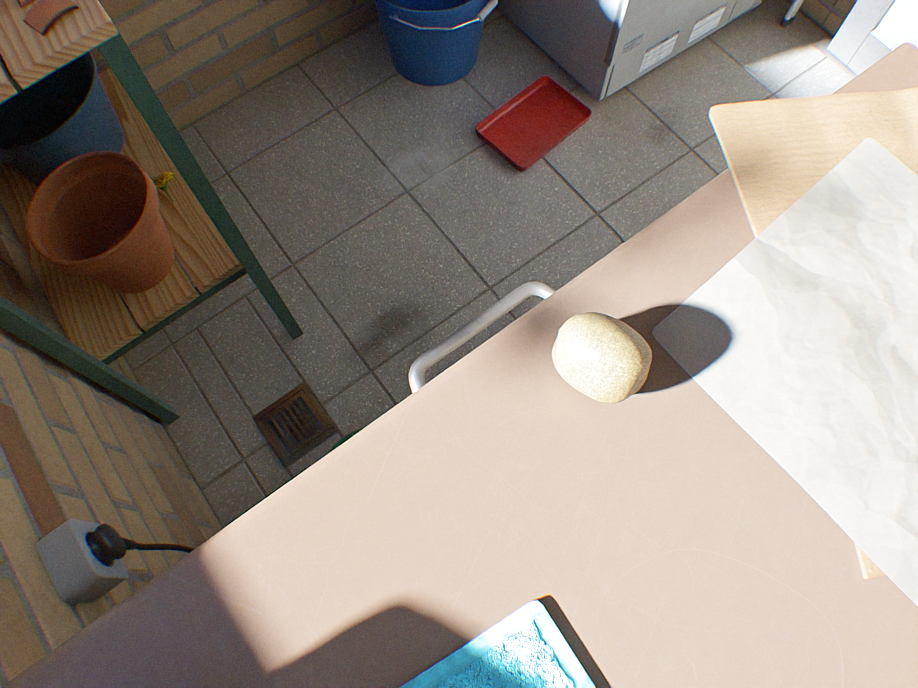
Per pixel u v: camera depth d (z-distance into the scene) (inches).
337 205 55.29
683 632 11.75
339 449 13.07
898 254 14.26
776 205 14.82
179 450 47.83
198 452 47.78
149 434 43.51
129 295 39.38
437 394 13.41
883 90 16.36
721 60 61.22
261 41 56.11
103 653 11.59
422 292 52.35
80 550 21.49
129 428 40.50
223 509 46.29
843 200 14.84
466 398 13.37
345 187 55.94
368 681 11.48
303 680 11.48
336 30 60.69
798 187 15.00
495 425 13.17
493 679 11.34
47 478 25.95
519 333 13.88
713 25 60.07
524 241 53.97
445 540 12.38
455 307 51.88
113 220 39.49
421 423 13.19
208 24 51.21
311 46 60.26
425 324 51.37
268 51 57.52
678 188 55.85
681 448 12.99
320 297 52.23
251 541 12.36
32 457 25.55
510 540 12.37
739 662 11.54
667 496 12.65
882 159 15.25
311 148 57.44
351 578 12.13
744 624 11.78
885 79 16.50
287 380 49.77
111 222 39.49
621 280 14.32
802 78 60.54
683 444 13.01
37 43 21.27
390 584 12.09
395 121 58.45
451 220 54.71
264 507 12.62
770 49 61.85
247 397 49.29
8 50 21.20
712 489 12.69
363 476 12.81
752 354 13.56
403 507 12.60
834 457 12.63
